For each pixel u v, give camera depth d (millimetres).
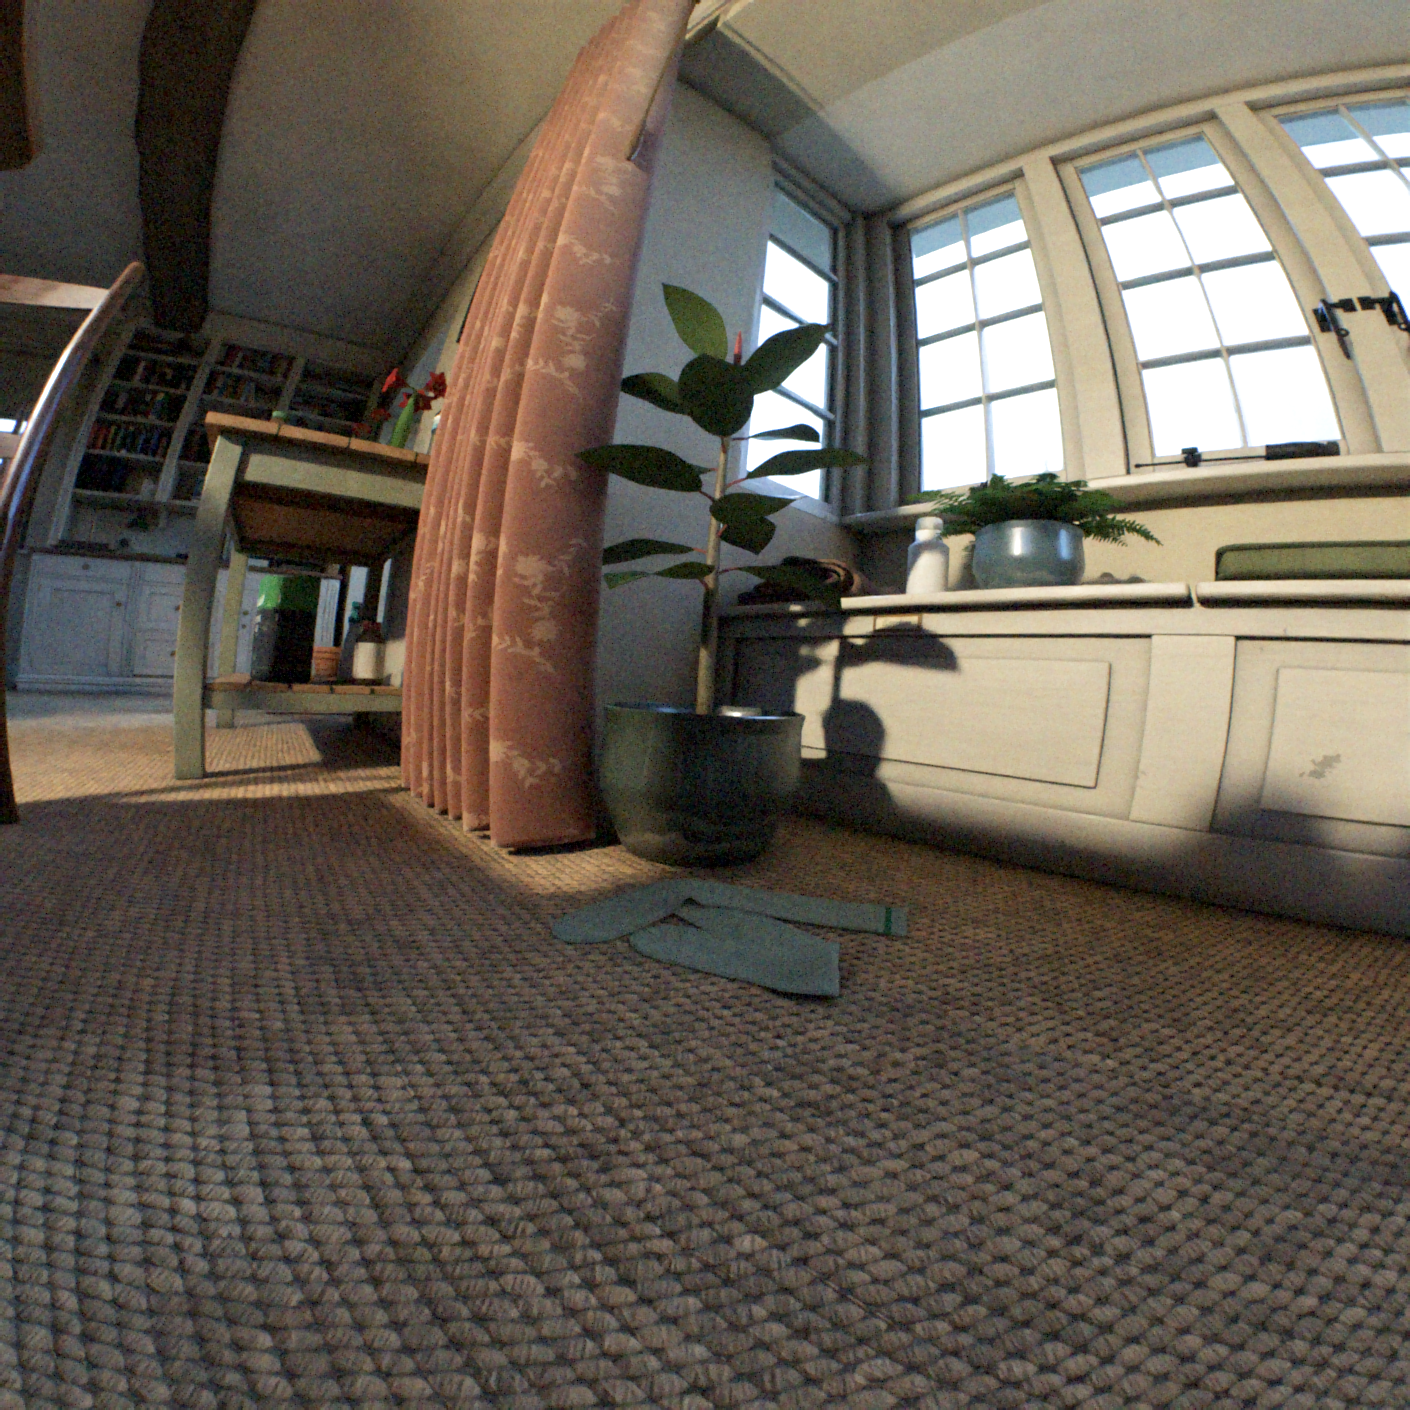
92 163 707
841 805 838
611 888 518
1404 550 339
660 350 898
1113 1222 123
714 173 909
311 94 773
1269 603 449
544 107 1029
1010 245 1065
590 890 508
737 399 566
